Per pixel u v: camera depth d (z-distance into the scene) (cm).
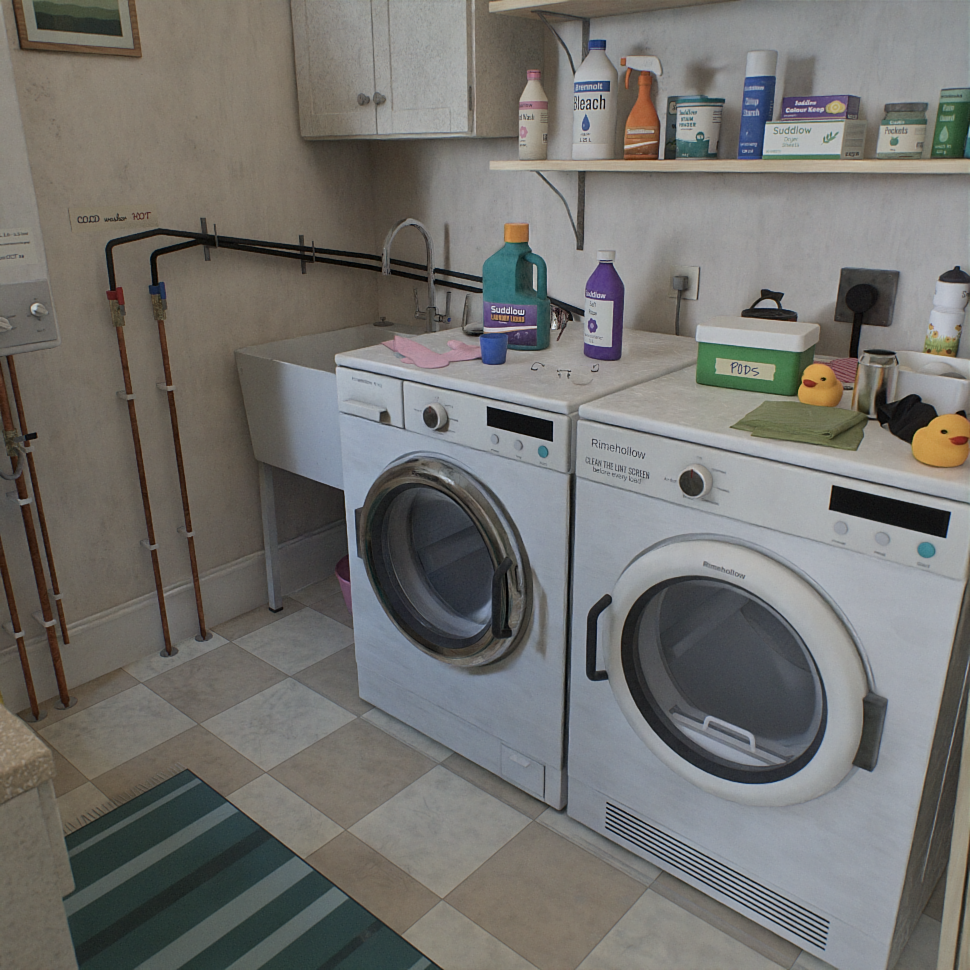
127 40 223.8
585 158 218.3
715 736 168.4
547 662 189.3
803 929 163.7
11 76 178.7
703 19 207.1
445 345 216.2
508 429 177.6
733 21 202.7
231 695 248.3
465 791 210.1
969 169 156.5
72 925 174.0
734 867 170.7
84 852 192.2
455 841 194.9
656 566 157.0
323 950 167.9
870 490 132.3
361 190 291.5
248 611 293.7
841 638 139.4
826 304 206.1
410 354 204.2
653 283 234.6
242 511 284.9
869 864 150.4
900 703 138.9
